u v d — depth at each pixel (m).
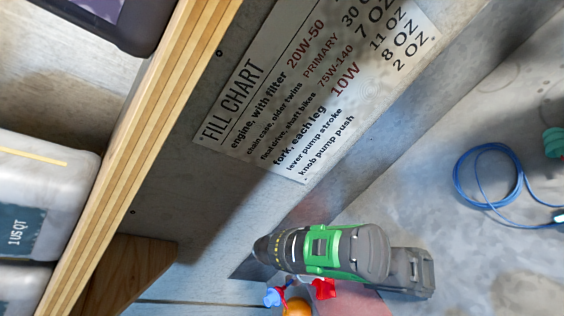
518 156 0.368
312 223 0.575
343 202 0.555
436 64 0.397
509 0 0.361
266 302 0.442
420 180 0.463
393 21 0.342
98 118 0.334
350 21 0.329
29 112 0.311
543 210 0.333
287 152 0.437
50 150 0.213
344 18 0.325
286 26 0.315
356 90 0.394
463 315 0.359
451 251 0.392
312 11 0.311
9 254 0.224
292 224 0.560
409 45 0.369
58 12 0.134
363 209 0.534
